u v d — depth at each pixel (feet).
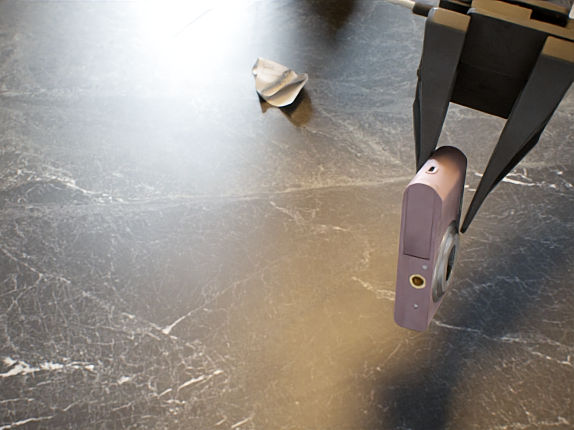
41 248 2.099
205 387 1.841
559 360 1.874
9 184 2.242
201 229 2.132
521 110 1.258
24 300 1.997
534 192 2.200
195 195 2.208
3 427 1.785
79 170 2.272
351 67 2.537
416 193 1.247
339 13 2.712
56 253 2.088
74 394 1.834
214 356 1.891
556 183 2.220
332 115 2.400
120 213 2.171
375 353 1.891
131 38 2.641
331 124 2.376
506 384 1.837
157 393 1.833
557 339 1.909
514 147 1.294
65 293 2.009
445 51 1.236
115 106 2.436
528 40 1.204
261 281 2.025
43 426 1.786
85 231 2.133
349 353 1.892
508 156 1.304
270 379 1.852
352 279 2.025
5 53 2.600
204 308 1.976
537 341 1.906
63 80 2.514
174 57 2.578
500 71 1.324
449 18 1.195
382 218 2.149
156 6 2.748
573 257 2.060
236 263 2.061
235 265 2.057
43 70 2.545
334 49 2.593
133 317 1.962
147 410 1.807
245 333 1.930
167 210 2.175
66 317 1.964
